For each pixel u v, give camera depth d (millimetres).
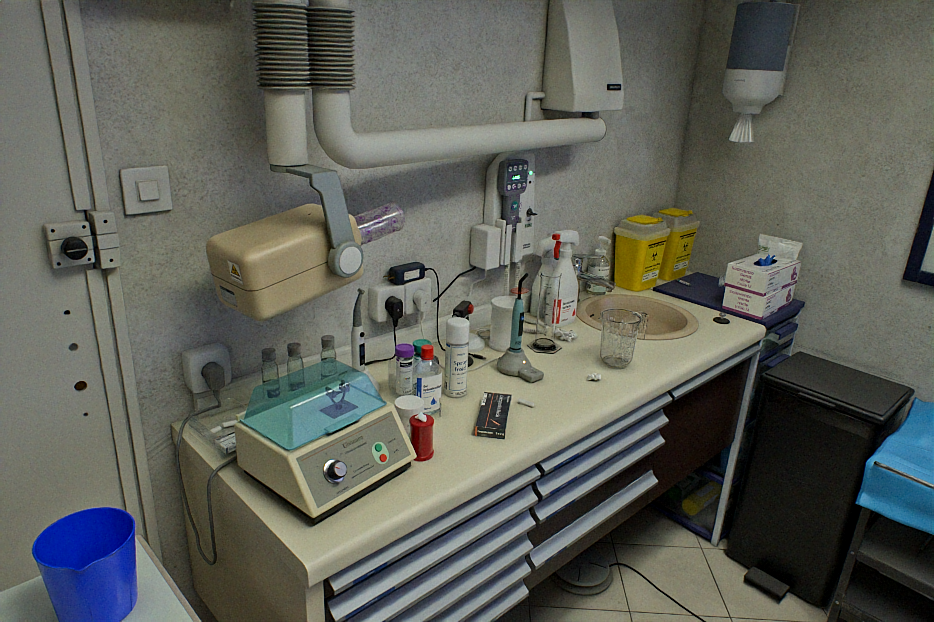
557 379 1607
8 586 1226
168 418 1345
